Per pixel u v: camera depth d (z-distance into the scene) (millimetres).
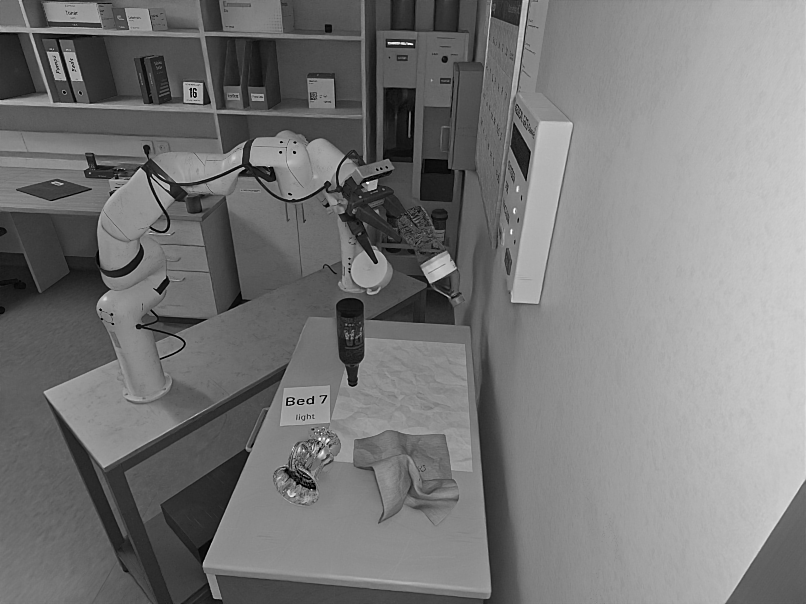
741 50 293
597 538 476
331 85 2667
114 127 3157
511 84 1107
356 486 936
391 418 1089
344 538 846
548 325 713
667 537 345
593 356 517
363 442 1019
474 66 2033
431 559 818
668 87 383
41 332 3011
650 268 396
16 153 3295
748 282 274
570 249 624
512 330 1005
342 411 1104
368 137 2730
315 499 883
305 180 1026
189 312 2992
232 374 1451
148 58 2699
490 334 1338
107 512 1623
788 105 251
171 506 1725
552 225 708
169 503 1735
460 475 963
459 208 3226
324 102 2708
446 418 1093
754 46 281
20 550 1840
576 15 660
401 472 877
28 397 2530
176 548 1702
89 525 1932
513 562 861
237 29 2493
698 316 322
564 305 637
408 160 2819
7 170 3256
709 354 307
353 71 2870
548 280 729
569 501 569
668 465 349
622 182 465
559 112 691
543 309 749
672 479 343
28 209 2712
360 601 835
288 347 1569
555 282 688
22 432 2330
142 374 1316
